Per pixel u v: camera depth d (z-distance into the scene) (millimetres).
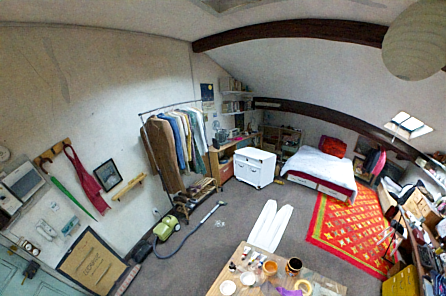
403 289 1036
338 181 2165
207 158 2134
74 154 588
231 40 557
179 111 1074
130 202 1482
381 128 1468
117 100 625
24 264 473
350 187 2106
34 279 583
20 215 365
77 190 809
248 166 2275
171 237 1977
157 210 1911
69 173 656
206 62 951
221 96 1635
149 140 1070
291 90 1604
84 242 1078
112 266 1481
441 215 972
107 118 675
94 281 1280
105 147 851
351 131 2302
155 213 1902
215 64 1060
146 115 998
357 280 1600
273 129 3316
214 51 790
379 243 1856
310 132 2921
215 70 1151
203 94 1367
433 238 1081
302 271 857
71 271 986
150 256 1816
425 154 1123
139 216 1705
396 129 1237
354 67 557
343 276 1637
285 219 2103
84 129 559
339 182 2164
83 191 875
